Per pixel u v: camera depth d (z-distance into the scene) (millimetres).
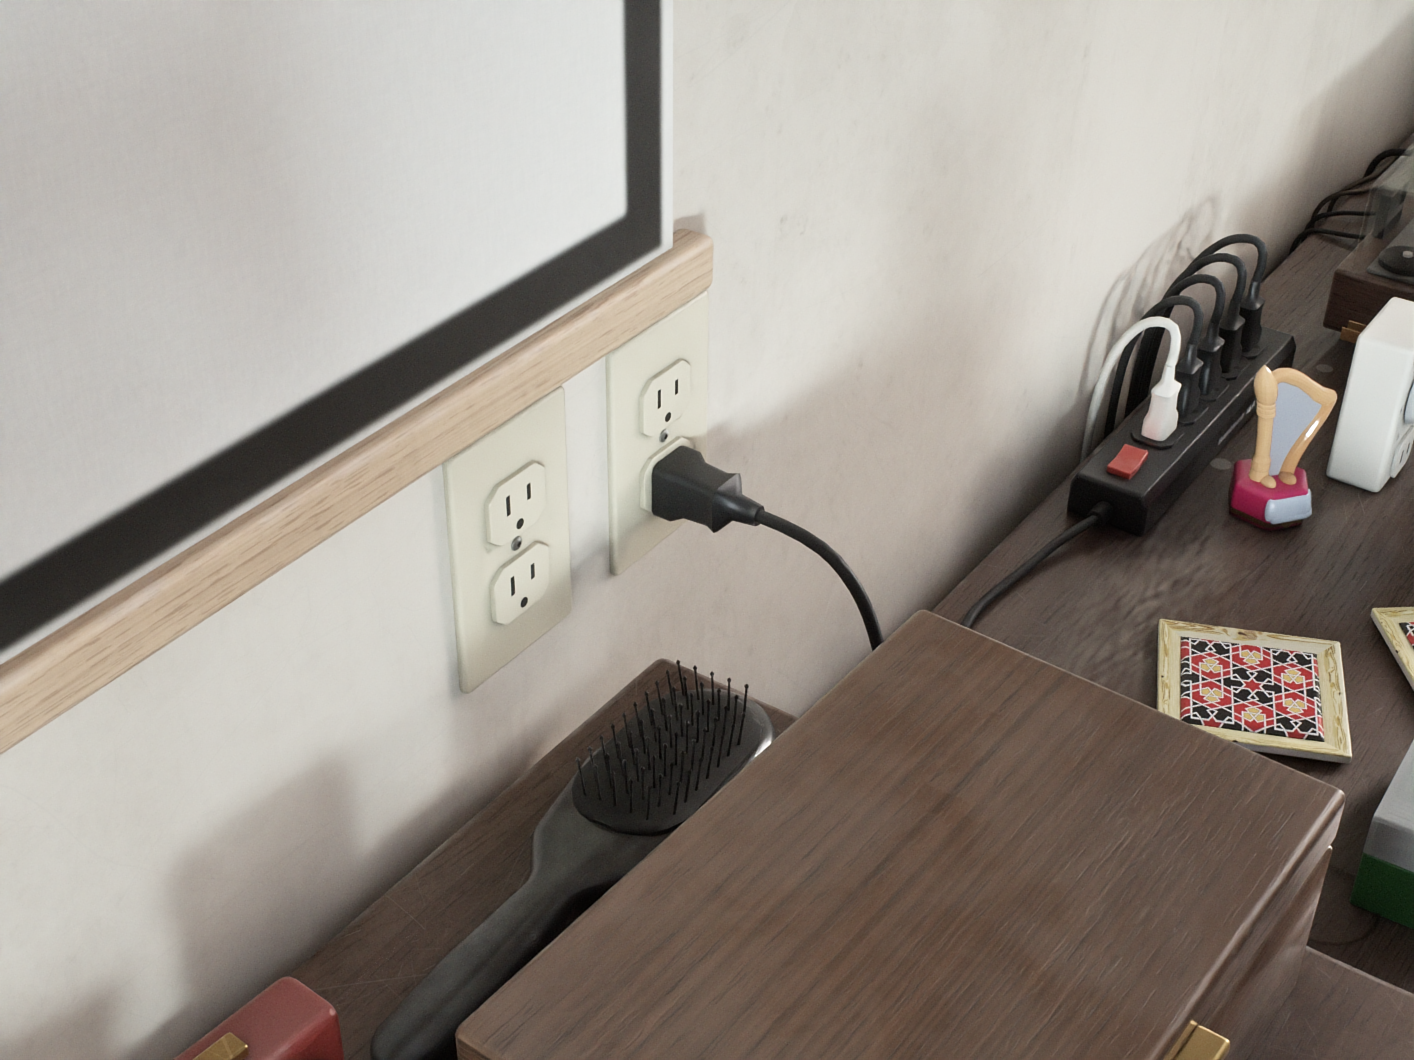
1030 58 1035
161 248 546
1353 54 1555
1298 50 1428
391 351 646
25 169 498
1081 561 1161
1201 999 576
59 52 495
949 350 1078
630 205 735
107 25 504
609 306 734
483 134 648
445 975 680
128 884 653
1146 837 630
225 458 597
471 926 723
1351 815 982
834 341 955
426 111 620
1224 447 1269
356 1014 688
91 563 565
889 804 641
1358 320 1352
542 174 683
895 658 705
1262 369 1143
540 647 822
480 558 754
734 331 869
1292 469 1189
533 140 672
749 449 920
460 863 750
